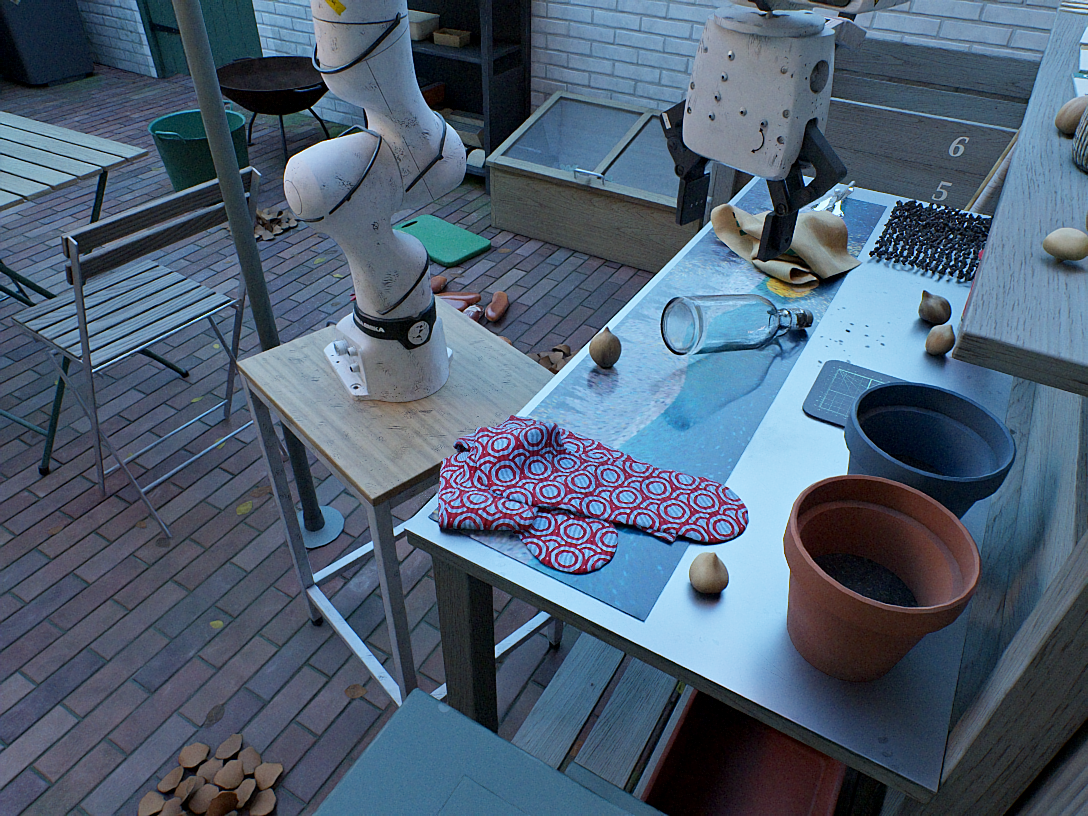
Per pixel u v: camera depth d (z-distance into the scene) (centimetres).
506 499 75.9
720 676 62.8
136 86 463.9
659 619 67.0
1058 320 39.2
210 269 289.9
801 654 64.4
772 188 56.5
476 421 113.9
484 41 308.2
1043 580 59.9
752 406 90.8
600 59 324.3
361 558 165.6
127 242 139.5
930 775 56.7
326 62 89.5
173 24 449.1
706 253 121.5
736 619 67.2
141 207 136.4
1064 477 65.4
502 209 314.9
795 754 119.3
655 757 118.8
